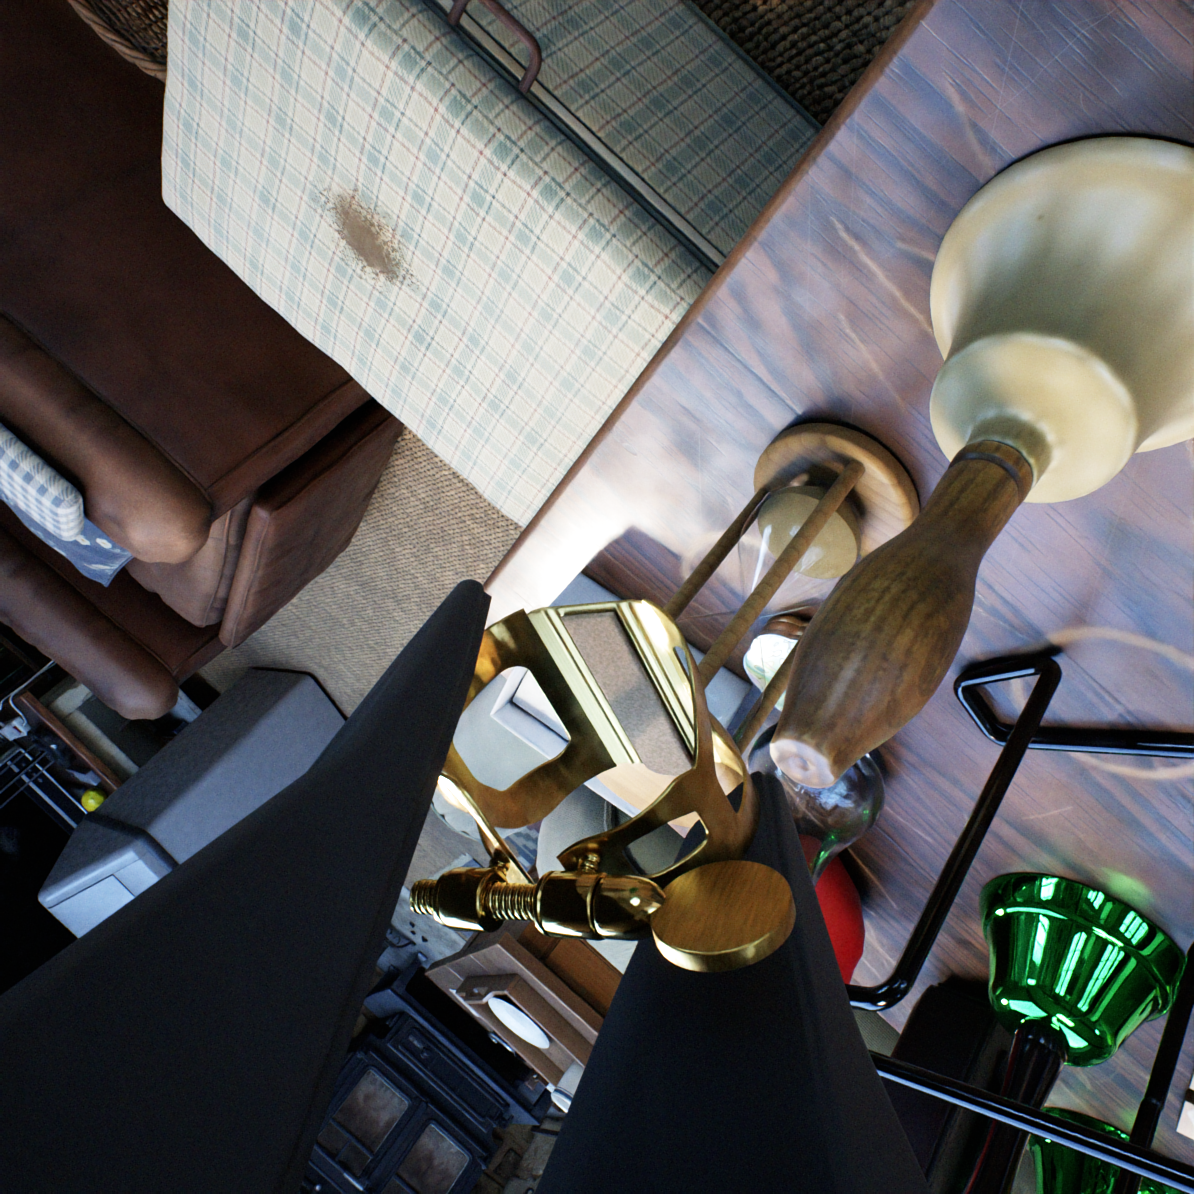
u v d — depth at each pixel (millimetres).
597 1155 99
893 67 261
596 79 977
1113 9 230
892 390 320
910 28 254
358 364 1225
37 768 3612
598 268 937
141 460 1394
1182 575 307
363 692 2975
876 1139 82
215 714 3154
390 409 1254
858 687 184
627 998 108
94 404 1398
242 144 1087
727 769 271
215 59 1029
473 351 1099
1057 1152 537
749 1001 93
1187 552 301
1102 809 387
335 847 67
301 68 972
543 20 980
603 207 920
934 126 264
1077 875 418
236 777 2920
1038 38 241
